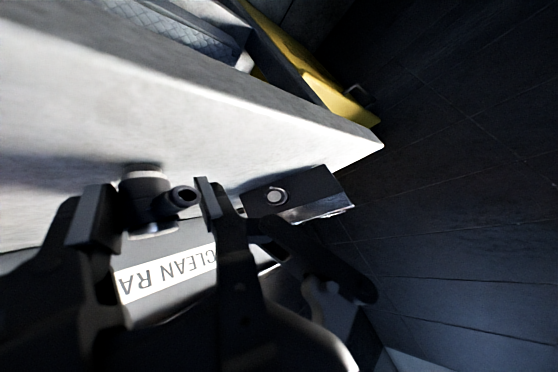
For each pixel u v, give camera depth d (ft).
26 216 0.343
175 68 0.177
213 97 0.200
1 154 0.189
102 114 0.178
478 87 1.454
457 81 1.540
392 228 2.090
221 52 0.824
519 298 1.427
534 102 1.265
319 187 0.586
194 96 0.190
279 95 0.310
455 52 1.528
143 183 0.258
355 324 2.304
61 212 0.194
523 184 1.344
